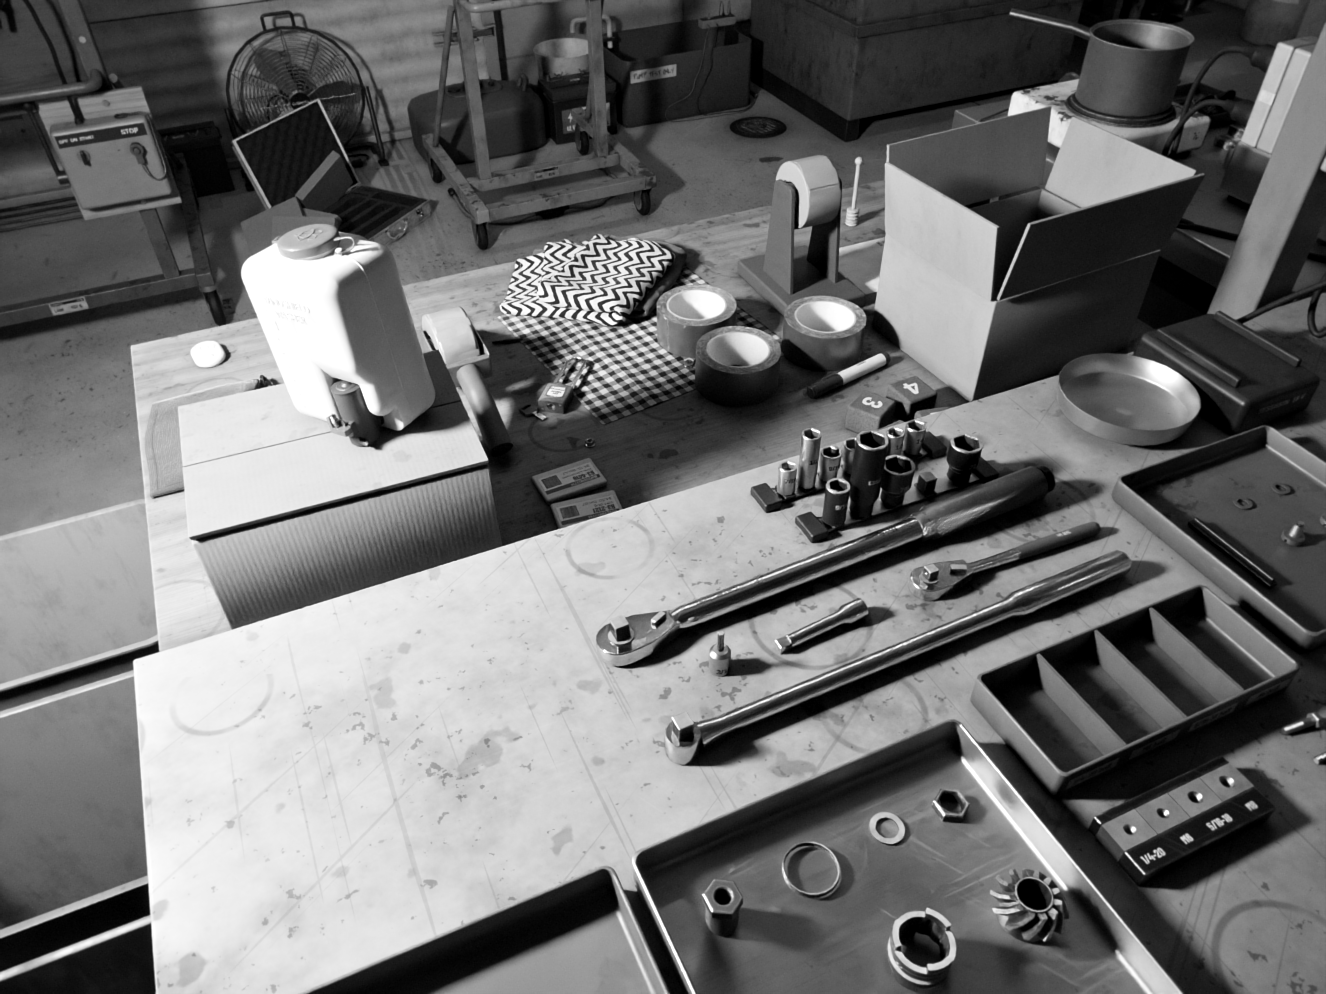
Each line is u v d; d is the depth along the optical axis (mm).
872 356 1327
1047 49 4006
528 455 1180
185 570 1044
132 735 1299
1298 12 4522
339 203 3423
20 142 3485
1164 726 753
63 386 2714
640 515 949
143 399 1278
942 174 1286
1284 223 1160
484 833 702
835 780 710
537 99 3812
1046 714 766
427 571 897
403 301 907
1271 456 997
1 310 2650
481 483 946
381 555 954
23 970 973
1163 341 1080
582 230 3366
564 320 1402
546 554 911
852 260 1525
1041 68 4052
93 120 2419
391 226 3293
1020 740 729
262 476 918
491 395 1183
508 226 3397
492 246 3289
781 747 752
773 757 745
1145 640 819
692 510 953
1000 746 749
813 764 740
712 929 639
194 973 632
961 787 720
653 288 1427
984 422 1051
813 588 874
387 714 780
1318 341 1157
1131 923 647
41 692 1269
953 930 642
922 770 731
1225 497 952
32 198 3568
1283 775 727
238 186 3674
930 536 900
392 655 824
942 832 694
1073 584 847
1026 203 1374
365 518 919
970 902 656
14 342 2887
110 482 2405
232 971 632
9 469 2448
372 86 3853
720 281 1484
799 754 747
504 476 1152
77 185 2456
